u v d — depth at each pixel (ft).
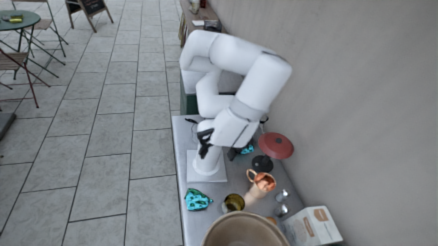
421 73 1.365
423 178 1.403
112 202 5.231
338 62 2.003
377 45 1.628
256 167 3.035
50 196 5.173
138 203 5.278
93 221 4.873
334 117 2.108
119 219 4.964
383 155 1.654
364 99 1.773
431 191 1.366
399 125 1.521
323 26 2.149
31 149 6.058
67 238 4.577
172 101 8.244
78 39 11.021
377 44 1.627
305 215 2.024
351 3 1.816
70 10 11.146
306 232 2.012
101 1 11.875
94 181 5.568
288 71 1.177
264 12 3.323
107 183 5.567
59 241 4.524
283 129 3.065
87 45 10.673
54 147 6.181
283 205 2.440
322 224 1.915
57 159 5.912
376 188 1.735
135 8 15.233
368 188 1.806
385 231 1.691
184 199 2.626
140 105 7.877
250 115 1.348
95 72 9.089
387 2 1.531
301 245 2.102
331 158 2.194
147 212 5.145
